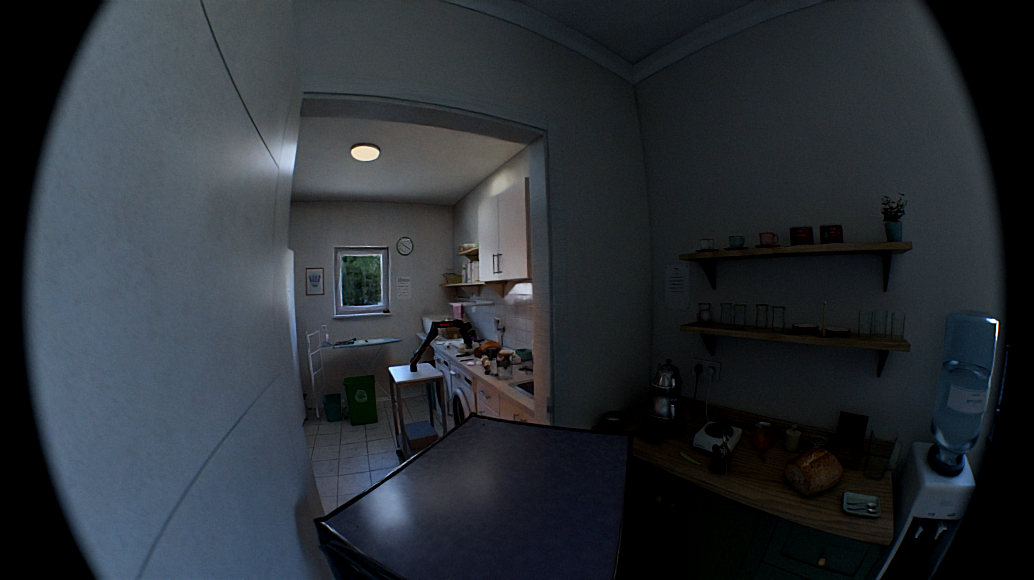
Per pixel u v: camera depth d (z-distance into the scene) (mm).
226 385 285
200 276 232
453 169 3006
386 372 3967
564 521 487
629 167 1408
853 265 606
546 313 1171
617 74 1380
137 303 110
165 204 146
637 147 1450
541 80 1126
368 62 773
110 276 73
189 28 94
